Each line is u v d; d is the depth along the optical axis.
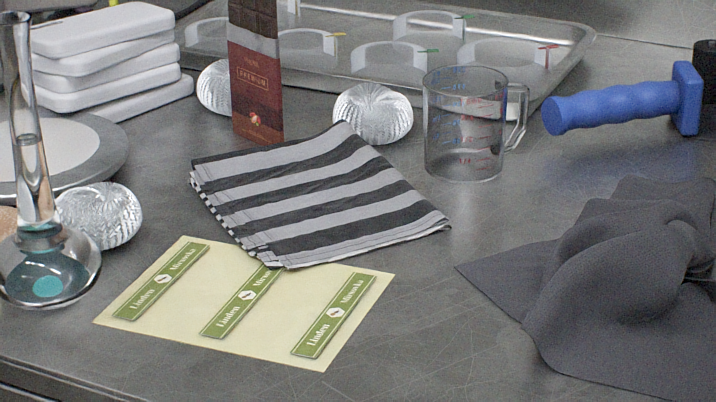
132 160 1.142
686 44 1.348
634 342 0.878
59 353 0.882
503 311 0.918
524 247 0.990
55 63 1.164
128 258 0.992
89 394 0.857
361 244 0.996
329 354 0.874
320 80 1.257
